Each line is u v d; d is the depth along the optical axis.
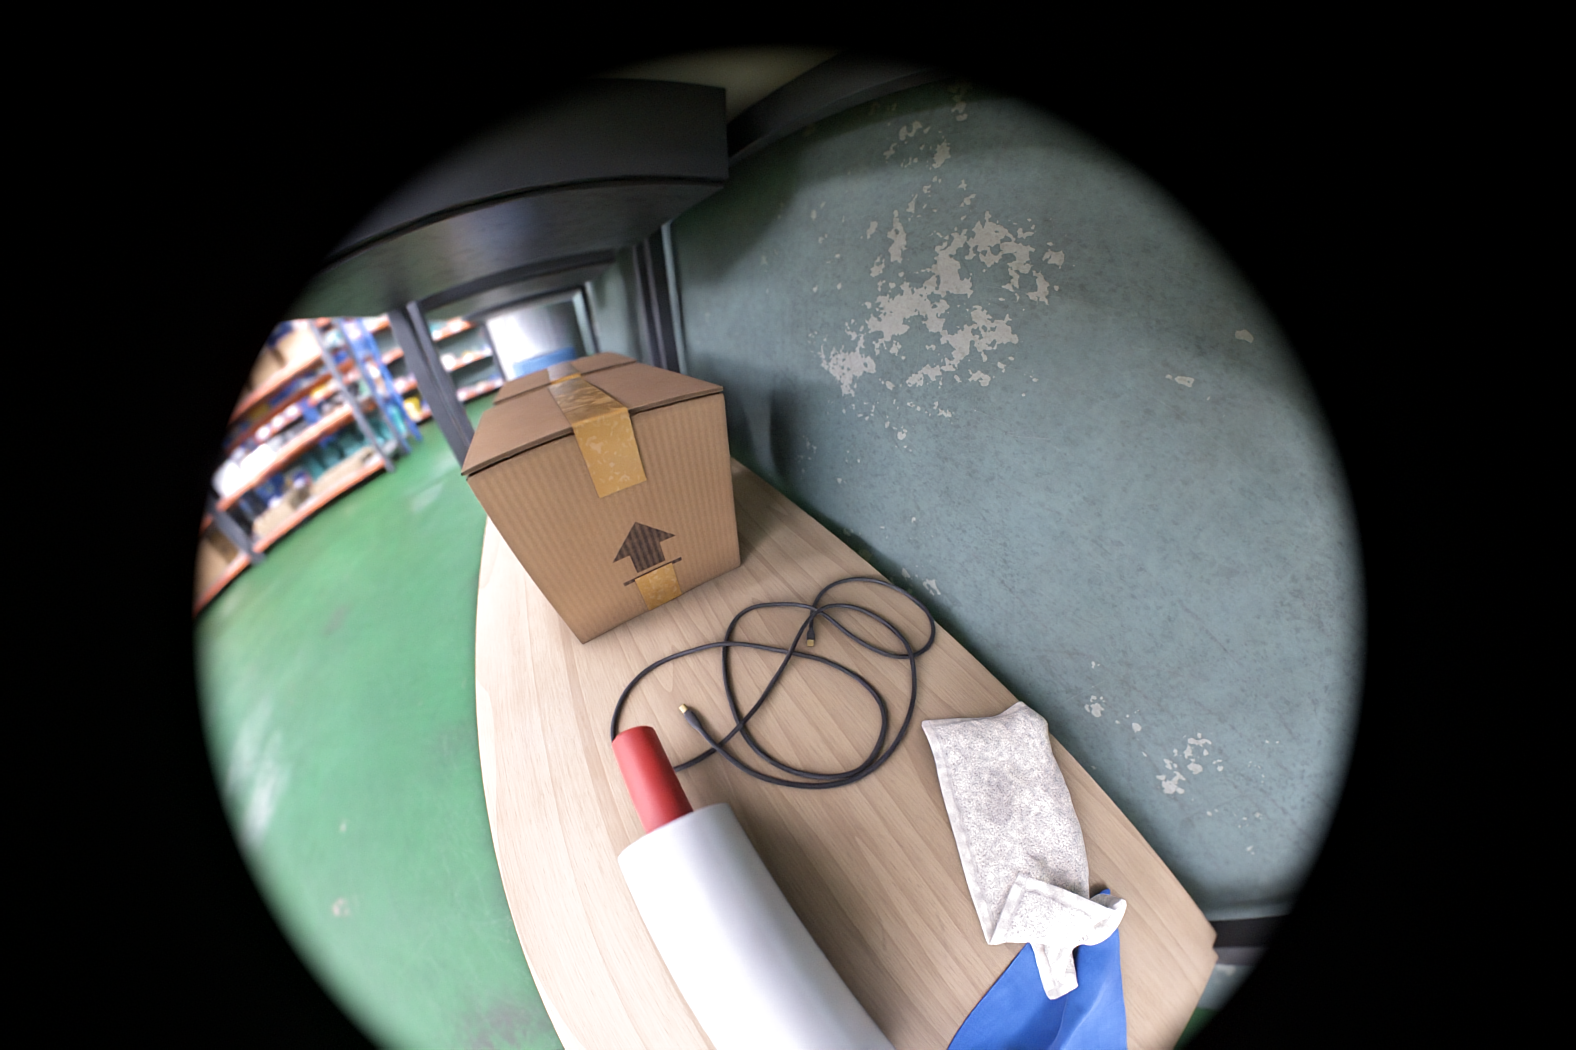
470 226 0.153
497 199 0.132
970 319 0.225
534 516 0.244
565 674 0.347
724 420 0.295
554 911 0.200
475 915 0.301
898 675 0.351
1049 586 0.292
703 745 0.302
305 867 0.244
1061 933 0.157
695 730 0.312
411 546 0.871
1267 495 0.098
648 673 0.351
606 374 0.362
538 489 0.232
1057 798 0.242
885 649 0.372
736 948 0.140
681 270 0.553
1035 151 0.086
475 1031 0.193
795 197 0.262
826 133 0.173
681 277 0.568
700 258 0.479
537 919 0.193
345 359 1.038
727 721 0.318
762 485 0.604
